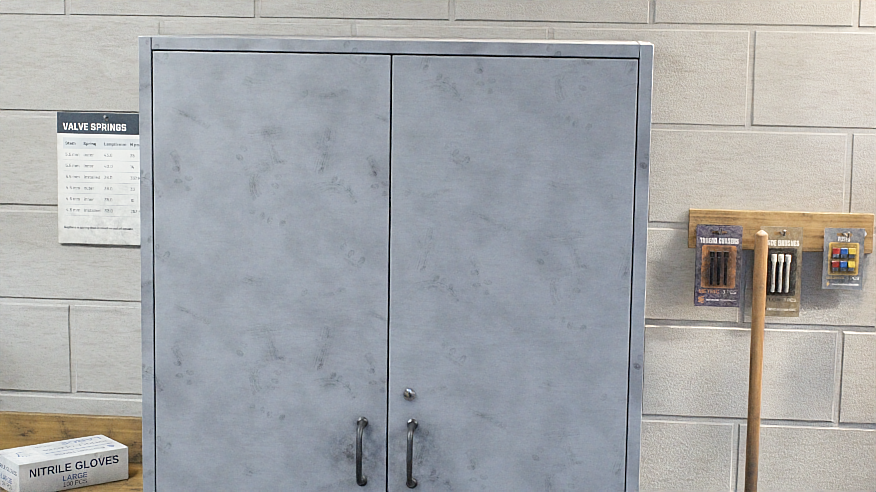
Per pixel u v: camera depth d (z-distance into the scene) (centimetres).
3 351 354.0
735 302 329.3
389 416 297.1
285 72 290.6
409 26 335.2
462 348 293.9
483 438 295.7
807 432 337.7
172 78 292.9
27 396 354.8
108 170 345.4
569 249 289.4
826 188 330.6
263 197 294.1
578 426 293.5
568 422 293.6
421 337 294.4
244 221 295.0
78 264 349.6
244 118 292.5
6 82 345.8
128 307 349.8
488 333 293.0
